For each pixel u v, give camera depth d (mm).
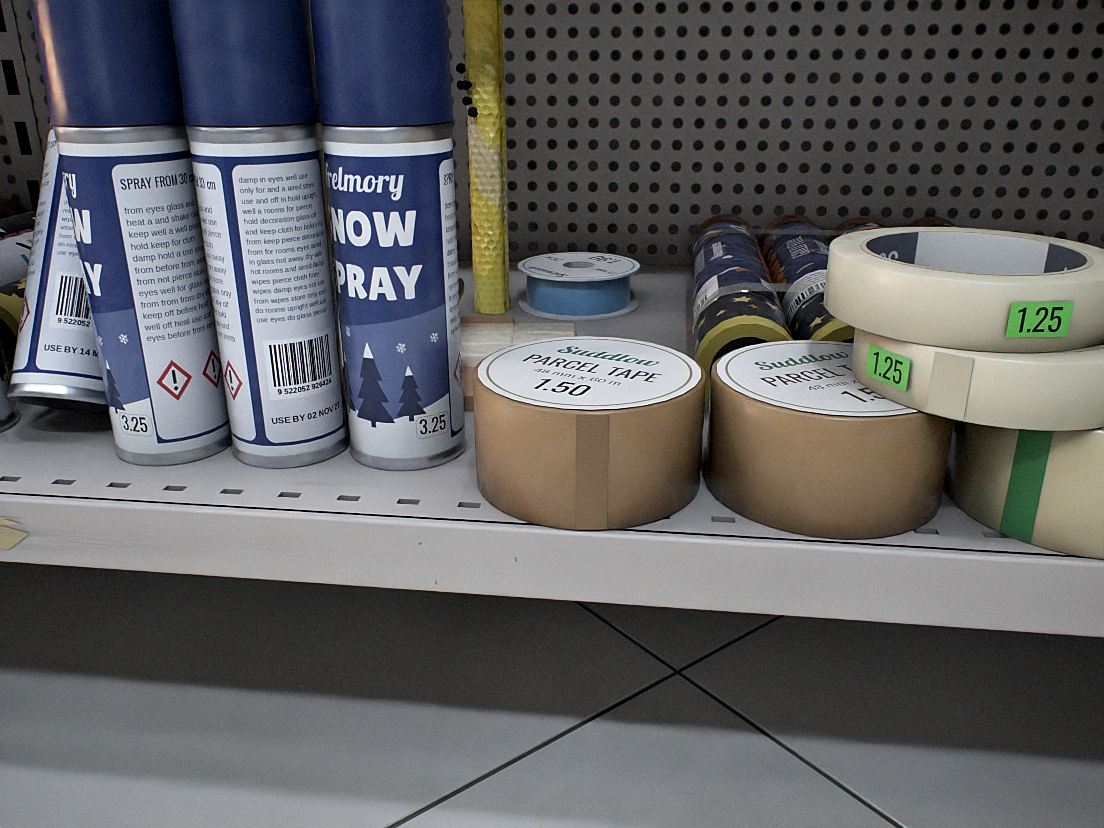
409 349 377
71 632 577
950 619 338
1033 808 439
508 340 522
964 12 670
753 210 808
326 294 389
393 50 335
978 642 562
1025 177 705
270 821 435
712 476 372
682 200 745
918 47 682
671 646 560
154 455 401
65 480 391
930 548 345
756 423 339
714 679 530
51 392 411
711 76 708
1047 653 551
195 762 471
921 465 335
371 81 338
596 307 617
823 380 357
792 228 650
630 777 460
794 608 345
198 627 581
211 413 408
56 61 344
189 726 496
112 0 337
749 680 529
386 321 372
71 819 436
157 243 371
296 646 562
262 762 471
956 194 781
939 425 333
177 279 380
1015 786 453
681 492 358
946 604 336
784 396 341
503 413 343
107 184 358
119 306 376
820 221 737
